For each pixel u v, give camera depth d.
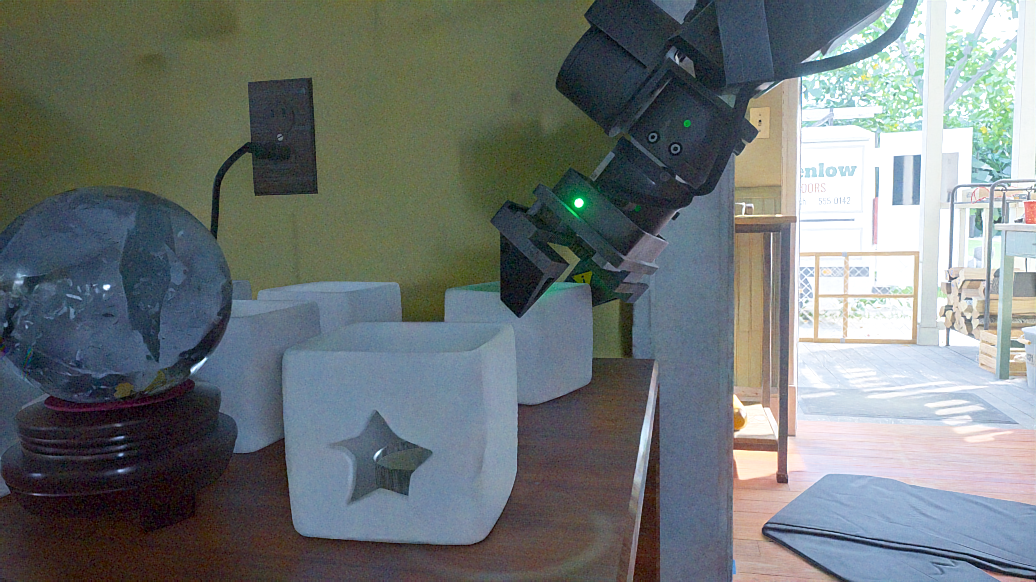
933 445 2.564
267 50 0.713
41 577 0.236
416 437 0.245
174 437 0.274
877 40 0.373
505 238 0.405
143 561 0.246
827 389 3.381
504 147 0.668
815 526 1.874
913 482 2.221
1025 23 4.178
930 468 2.337
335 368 0.248
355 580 0.230
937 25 4.282
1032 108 4.213
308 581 0.230
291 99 0.707
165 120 0.748
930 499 2.041
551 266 0.394
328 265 0.722
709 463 0.636
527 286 0.408
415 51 0.679
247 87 0.722
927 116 4.342
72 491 0.253
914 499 2.044
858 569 1.667
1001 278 3.498
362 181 0.704
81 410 0.266
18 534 0.270
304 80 0.702
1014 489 2.148
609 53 0.416
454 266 0.691
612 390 0.472
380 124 0.694
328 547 0.253
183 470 0.271
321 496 0.254
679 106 0.409
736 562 1.738
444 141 0.681
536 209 0.419
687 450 0.640
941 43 4.286
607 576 0.229
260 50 0.715
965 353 4.155
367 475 0.310
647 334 0.631
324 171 0.712
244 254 0.742
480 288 0.499
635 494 0.299
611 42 0.417
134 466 0.259
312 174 0.710
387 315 0.506
